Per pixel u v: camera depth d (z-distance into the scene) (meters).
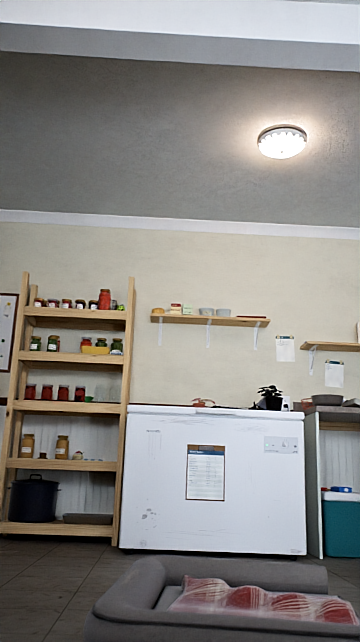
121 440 3.813
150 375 4.310
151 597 1.511
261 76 2.938
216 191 4.130
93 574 2.622
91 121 3.368
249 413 3.500
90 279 4.491
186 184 4.047
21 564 2.828
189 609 1.542
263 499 3.377
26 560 2.957
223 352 4.378
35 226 4.590
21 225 4.587
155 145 3.584
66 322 4.356
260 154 3.638
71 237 4.577
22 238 4.559
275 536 3.326
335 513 3.609
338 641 1.104
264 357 4.380
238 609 1.581
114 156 3.727
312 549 3.621
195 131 3.423
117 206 4.423
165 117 3.301
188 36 2.422
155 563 1.835
